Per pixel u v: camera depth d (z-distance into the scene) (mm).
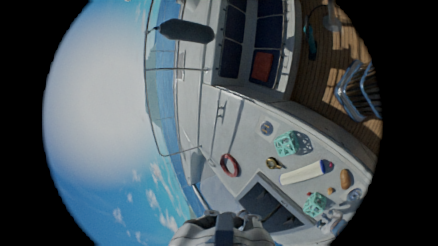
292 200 348
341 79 358
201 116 1223
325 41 393
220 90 811
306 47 635
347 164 124
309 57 647
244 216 103
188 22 481
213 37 650
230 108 746
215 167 1148
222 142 921
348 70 254
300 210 272
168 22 422
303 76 805
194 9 865
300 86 874
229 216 63
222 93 794
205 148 1298
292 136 346
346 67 292
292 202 336
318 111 733
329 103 590
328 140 223
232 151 811
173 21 425
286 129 404
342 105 409
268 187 473
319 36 425
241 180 757
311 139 294
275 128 460
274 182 476
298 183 336
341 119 472
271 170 497
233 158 800
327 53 440
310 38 395
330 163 198
